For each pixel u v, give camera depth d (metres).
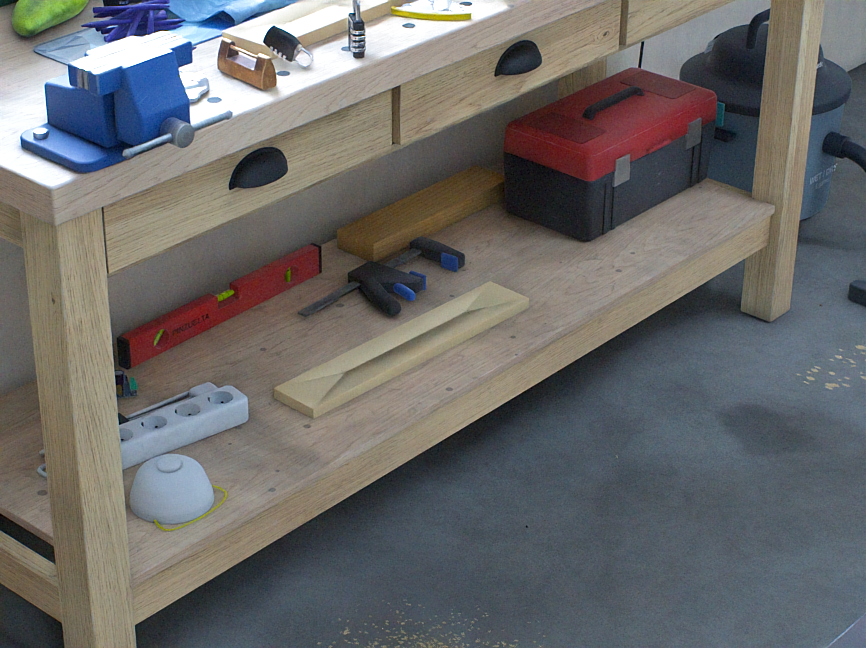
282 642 2.882
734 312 3.791
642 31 3.097
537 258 3.443
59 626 2.910
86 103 2.239
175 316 3.136
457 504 3.203
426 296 3.314
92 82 2.163
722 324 3.748
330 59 2.540
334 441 2.910
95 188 2.238
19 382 3.107
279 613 2.943
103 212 2.339
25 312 3.067
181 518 2.717
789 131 3.563
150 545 2.673
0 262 2.994
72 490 2.466
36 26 2.578
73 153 2.235
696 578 3.031
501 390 3.156
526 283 3.359
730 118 3.882
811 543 3.116
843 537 3.131
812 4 3.464
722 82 3.908
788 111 3.548
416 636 2.898
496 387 3.142
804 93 3.552
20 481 2.808
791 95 3.531
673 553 3.088
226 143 2.378
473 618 2.937
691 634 2.908
